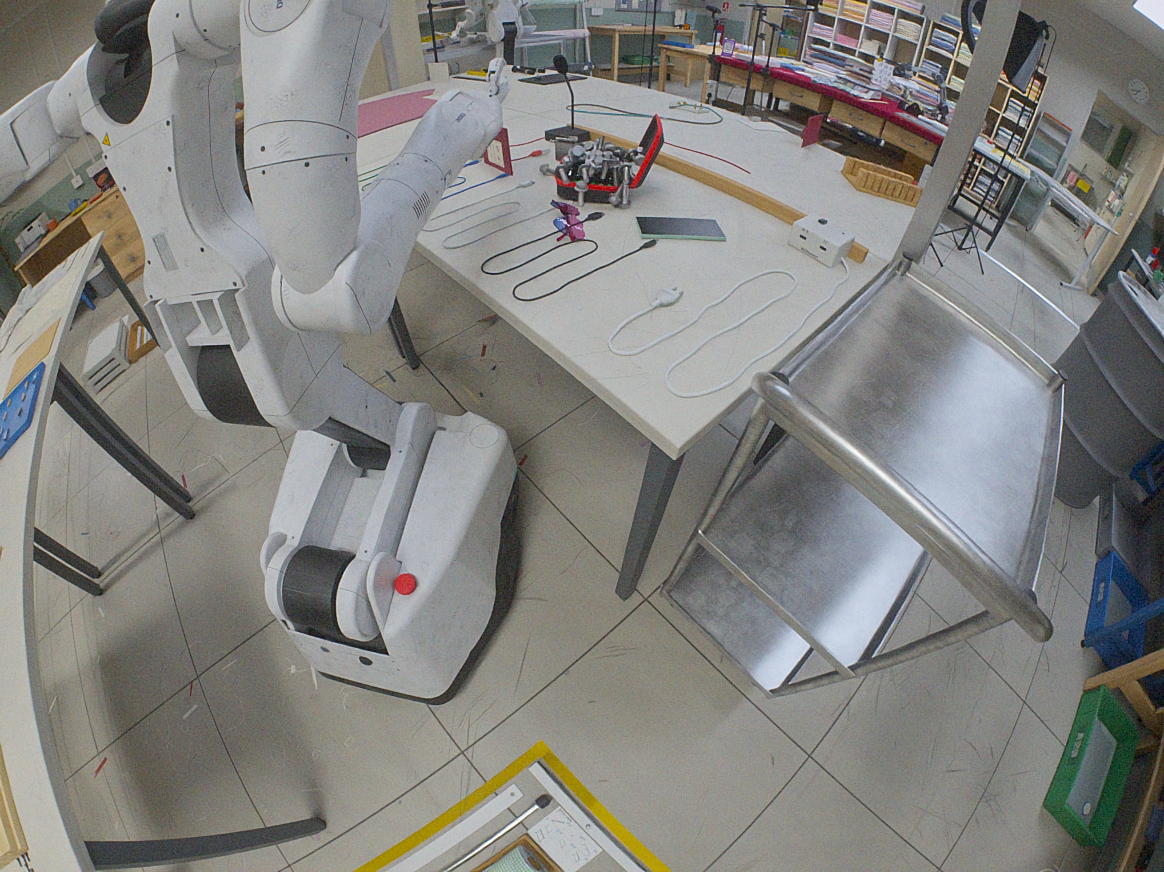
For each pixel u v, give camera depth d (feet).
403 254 1.331
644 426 1.681
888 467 0.997
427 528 2.734
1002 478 1.351
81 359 5.836
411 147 1.425
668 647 3.479
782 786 2.765
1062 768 2.201
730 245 2.416
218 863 2.035
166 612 3.347
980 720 2.820
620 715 3.164
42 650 2.701
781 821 2.593
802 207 2.846
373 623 2.389
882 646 3.376
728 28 14.796
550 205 2.664
